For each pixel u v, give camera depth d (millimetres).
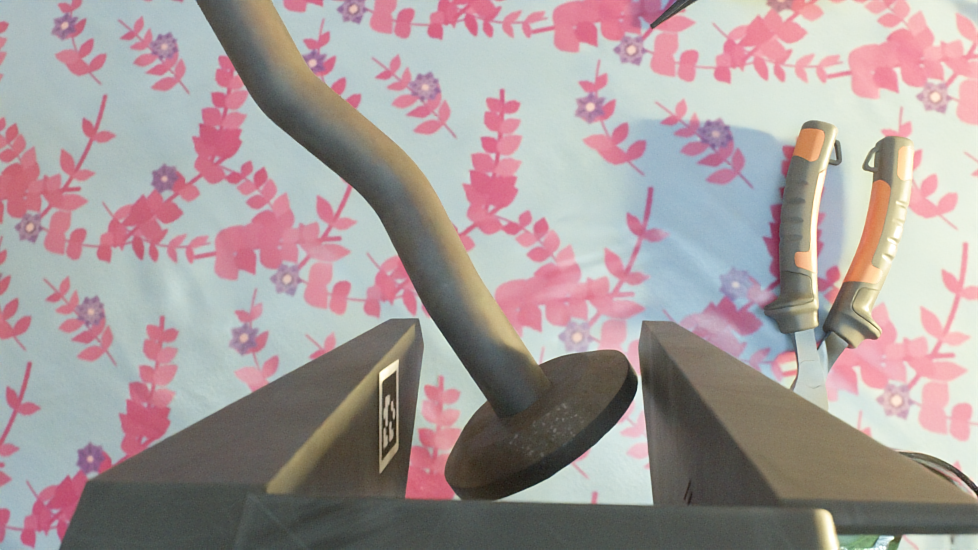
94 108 513
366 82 495
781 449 84
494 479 154
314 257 480
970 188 444
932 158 449
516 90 483
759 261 450
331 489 97
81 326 489
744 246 453
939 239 441
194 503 73
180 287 486
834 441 86
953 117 451
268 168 493
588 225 465
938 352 432
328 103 164
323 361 127
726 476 90
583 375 164
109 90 514
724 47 473
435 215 167
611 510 66
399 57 495
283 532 66
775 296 446
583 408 155
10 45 528
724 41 474
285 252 483
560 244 465
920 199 446
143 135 506
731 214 457
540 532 65
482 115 483
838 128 458
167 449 85
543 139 476
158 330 483
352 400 108
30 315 494
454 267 164
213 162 497
